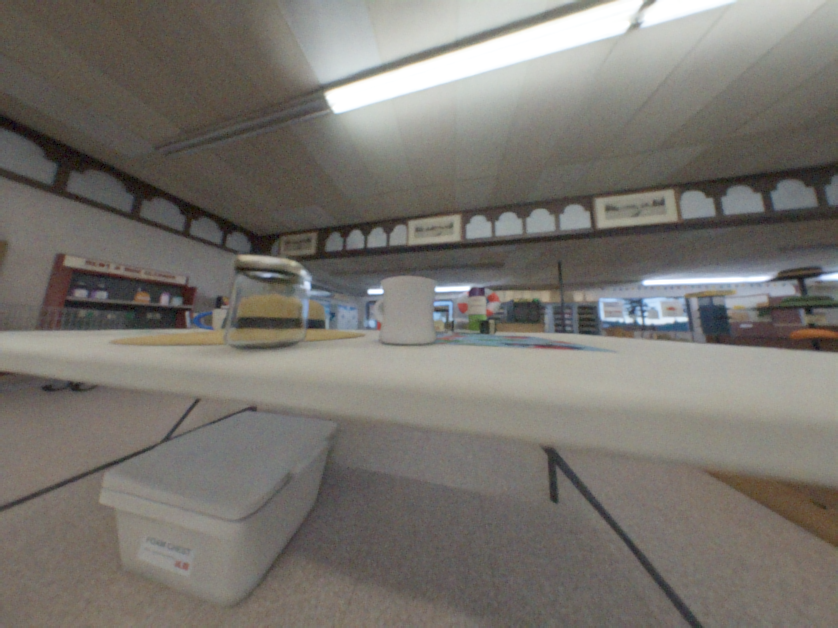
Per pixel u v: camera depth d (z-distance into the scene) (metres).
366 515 0.517
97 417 1.033
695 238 2.917
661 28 1.245
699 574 0.401
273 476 0.386
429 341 0.230
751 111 1.714
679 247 3.249
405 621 0.333
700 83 1.521
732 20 1.209
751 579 0.394
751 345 4.917
